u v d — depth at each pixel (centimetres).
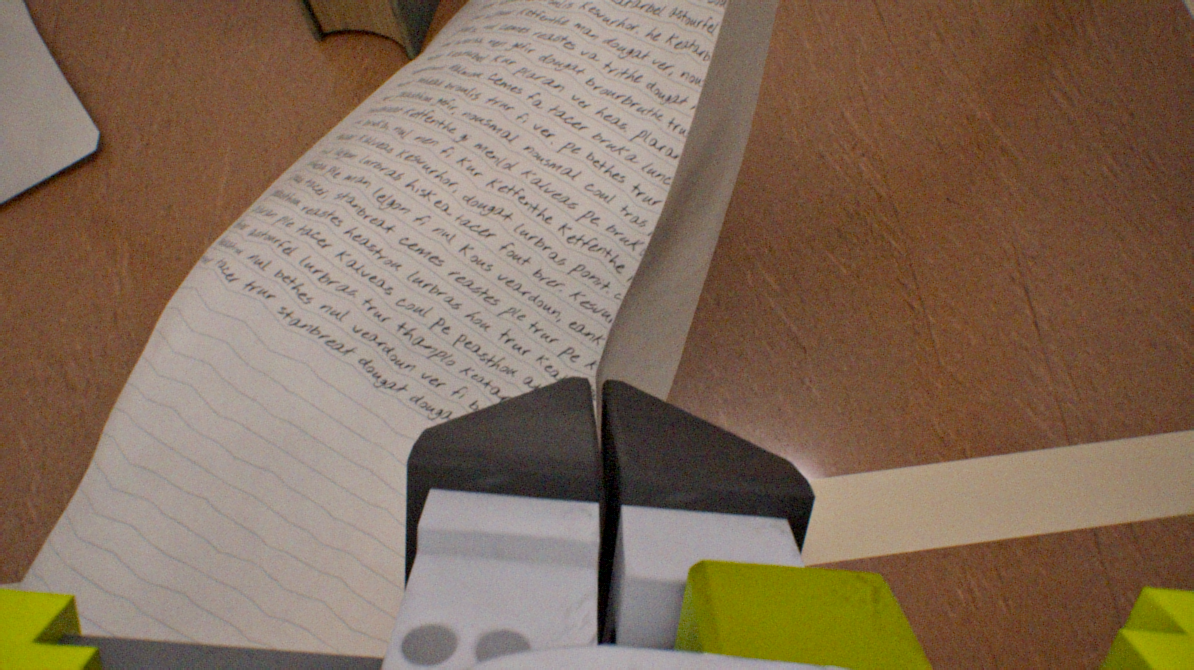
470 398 23.9
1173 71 30.6
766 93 30.4
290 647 21.9
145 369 22.4
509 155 24.0
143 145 29.8
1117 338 26.5
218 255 24.2
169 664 9.4
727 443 12.0
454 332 23.7
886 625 7.9
